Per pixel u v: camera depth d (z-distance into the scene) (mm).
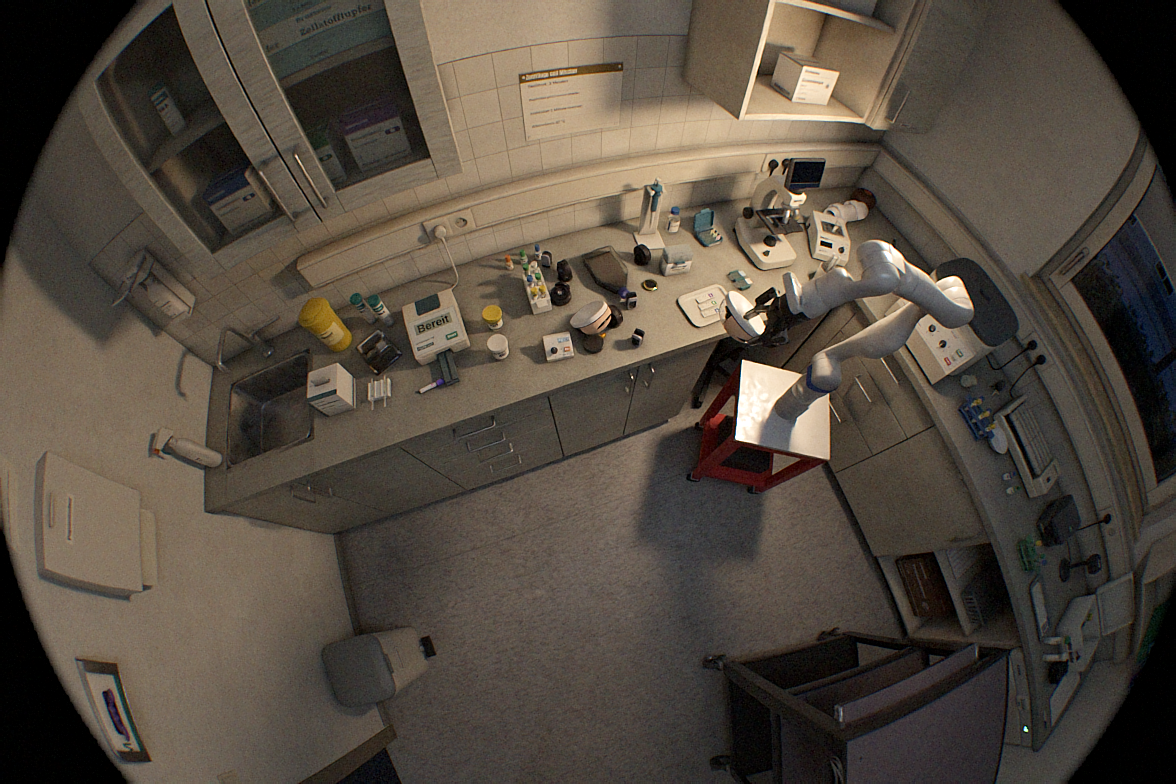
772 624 1595
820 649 1372
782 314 748
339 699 1071
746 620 1609
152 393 789
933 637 1262
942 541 1175
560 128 986
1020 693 694
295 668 1006
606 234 1385
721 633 1587
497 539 1768
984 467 1005
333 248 989
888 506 1464
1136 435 576
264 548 1150
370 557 1699
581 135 1032
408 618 1585
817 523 1801
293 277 1033
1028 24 366
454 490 1698
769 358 2021
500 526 1795
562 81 853
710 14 693
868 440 1509
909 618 1456
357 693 1089
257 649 879
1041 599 767
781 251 1307
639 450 1968
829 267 1215
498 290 1266
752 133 1200
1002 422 1035
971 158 985
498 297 1253
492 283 1279
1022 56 505
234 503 945
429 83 505
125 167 290
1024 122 677
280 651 980
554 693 1469
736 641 1568
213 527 924
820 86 834
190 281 816
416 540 1749
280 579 1167
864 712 670
